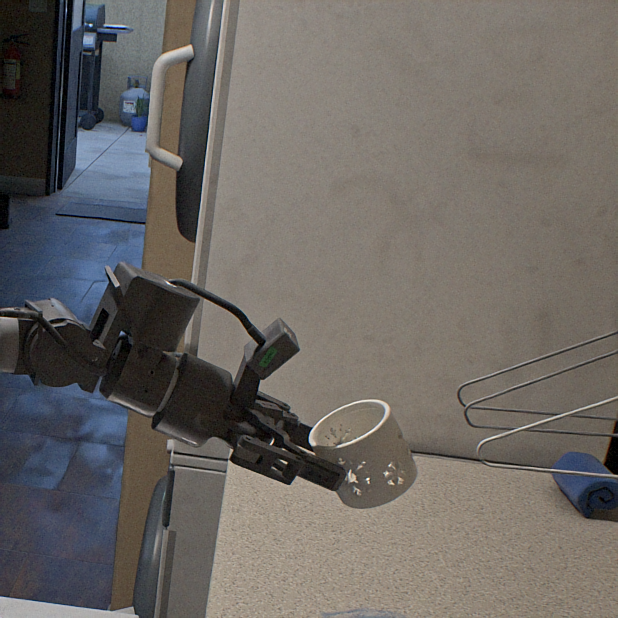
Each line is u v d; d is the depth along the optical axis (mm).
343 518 1330
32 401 4036
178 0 1991
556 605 1174
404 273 1452
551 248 1401
